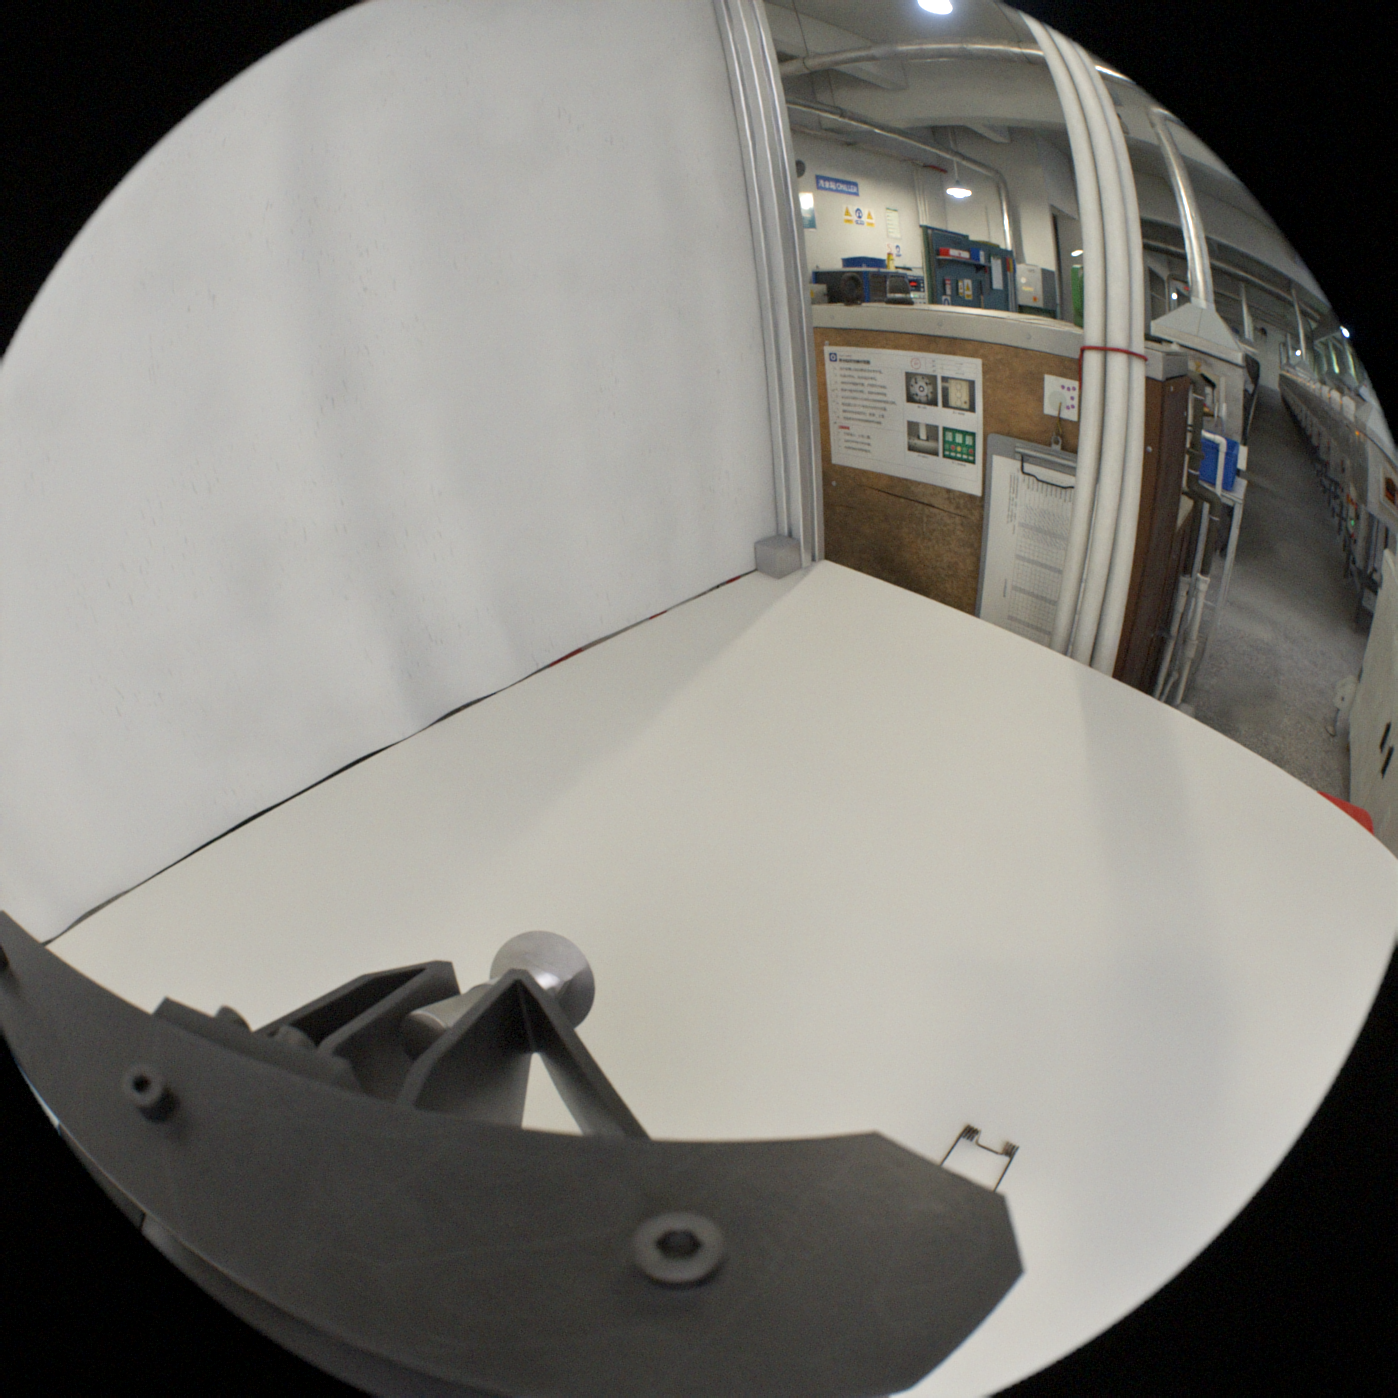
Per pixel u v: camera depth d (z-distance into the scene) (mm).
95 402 277
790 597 703
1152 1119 210
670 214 511
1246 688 1735
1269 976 243
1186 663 1249
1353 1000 170
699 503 683
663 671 611
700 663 615
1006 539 899
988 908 354
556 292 489
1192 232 1728
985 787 437
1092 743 454
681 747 518
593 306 515
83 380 259
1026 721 488
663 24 377
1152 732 450
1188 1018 250
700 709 556
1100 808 399
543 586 609
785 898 387
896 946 346
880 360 935
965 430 881
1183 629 1751
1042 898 351
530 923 391
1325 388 3187
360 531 474
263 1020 326
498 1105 80
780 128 478
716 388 636
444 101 330
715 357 618
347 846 460
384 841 462
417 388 454
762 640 636
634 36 373
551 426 547
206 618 414
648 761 509
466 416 491
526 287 472
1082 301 704
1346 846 283
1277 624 2036
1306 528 3016
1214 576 2444
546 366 518
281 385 382
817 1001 325
